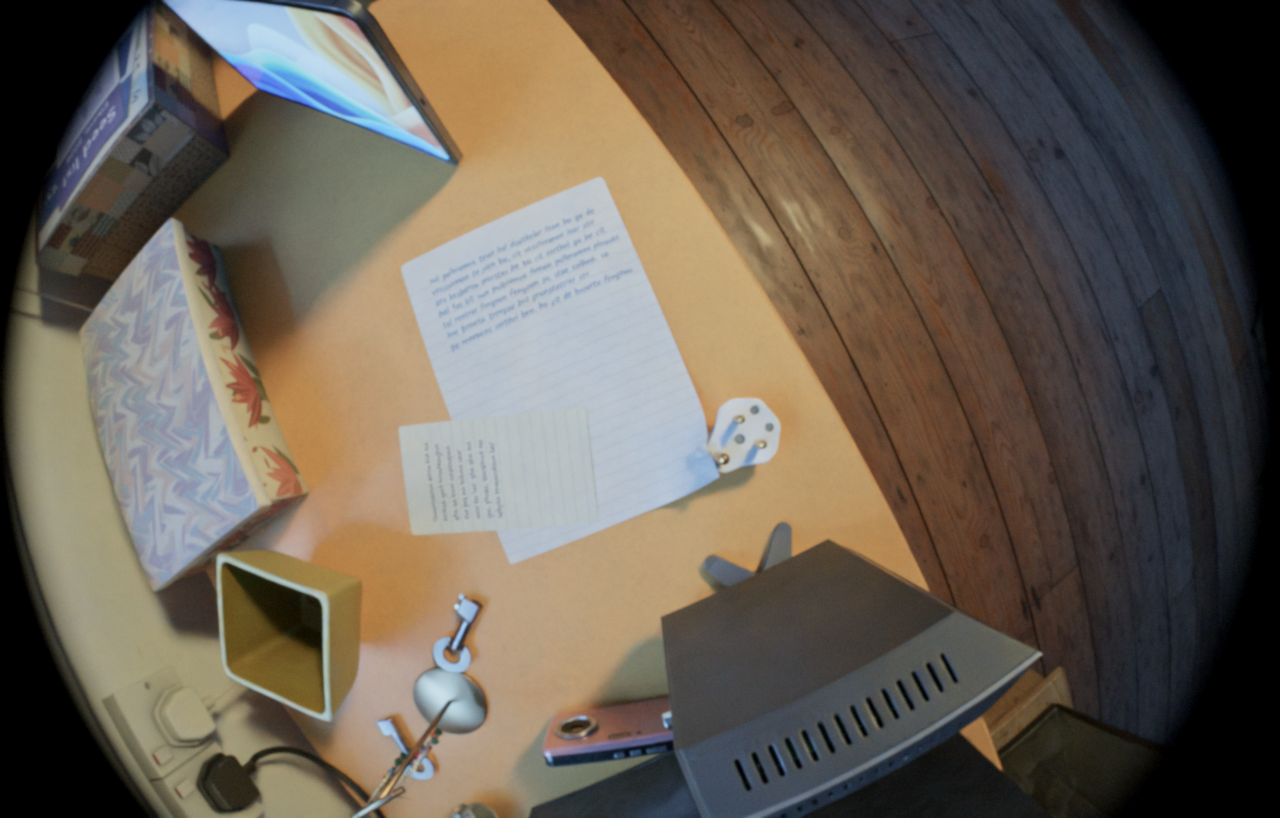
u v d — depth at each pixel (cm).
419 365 36.6
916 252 99.0
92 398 29.3
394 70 23.6
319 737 35.6
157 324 29.5
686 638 27.8
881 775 17.0
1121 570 96.5
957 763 18.9
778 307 98.6
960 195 99.4
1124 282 98.9
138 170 28.9
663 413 36.3
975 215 99.3
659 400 36.4
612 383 36.5
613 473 36.3
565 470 36.2
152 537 29.0
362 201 37.0
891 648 17.6
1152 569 96.4
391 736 35.6
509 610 36.0
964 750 19.4
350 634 31.0
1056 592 96.5
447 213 37.0
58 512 27.2
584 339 36.6
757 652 22.7
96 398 29.3
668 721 24.5
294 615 34.8
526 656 35.9
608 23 100.8
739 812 15.4
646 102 100.0
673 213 36.9
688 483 35.2
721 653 24.2
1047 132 100.2
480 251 36.8
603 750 30.1
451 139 33.1
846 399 98.1
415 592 36.1
